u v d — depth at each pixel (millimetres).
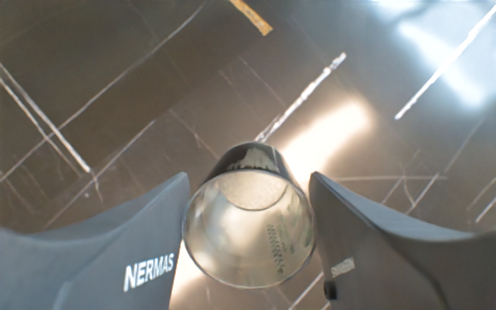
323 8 434
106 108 401
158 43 411
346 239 96
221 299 402
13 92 391
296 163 420
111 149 399
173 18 414
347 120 429
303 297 412
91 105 399
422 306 57
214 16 419
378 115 433
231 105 416
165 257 111
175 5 415
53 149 393
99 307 66
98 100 400
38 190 389
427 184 435
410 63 442
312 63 428
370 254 79
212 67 416
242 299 405
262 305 407
